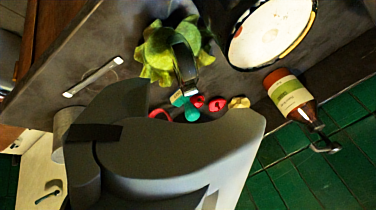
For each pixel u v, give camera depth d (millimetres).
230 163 103
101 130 100
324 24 427
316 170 487
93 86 353
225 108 566
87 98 370
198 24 325
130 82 164
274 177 531
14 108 334
